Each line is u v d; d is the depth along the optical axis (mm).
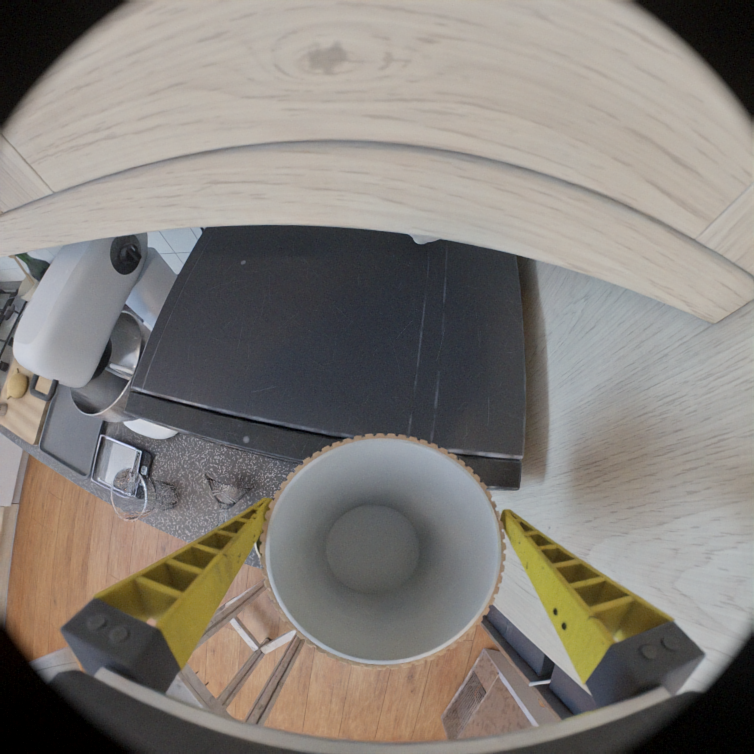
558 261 100
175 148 66
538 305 352
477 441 279
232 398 291
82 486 483
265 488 512
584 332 242
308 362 305
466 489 132
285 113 59
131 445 527
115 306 354
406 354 309
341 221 104
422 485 162
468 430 283
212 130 62
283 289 336
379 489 187
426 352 310
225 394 293
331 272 344
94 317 314
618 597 57
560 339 288
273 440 280
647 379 153
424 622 114
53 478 1273
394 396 294
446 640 89
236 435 280
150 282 431
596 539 170
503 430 282
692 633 68
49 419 529
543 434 299
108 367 406
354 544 200
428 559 179
